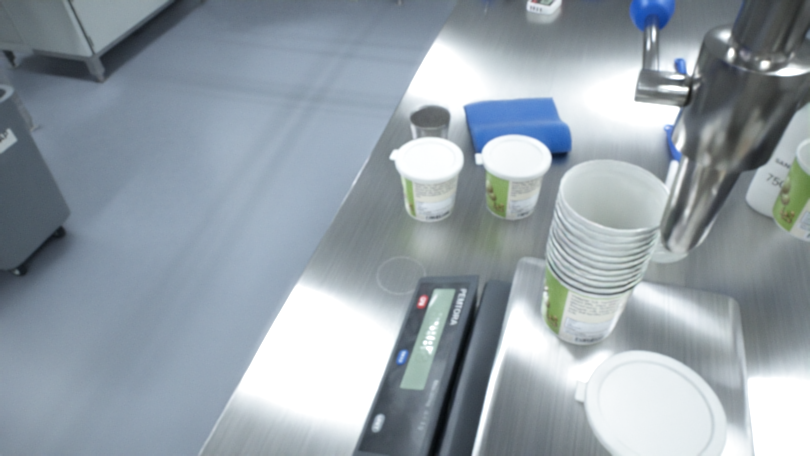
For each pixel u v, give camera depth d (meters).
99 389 1.736
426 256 0.885
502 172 0.860
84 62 3.195
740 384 0.594
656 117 1.117
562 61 1.282
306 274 0.870
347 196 0.991
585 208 0.601
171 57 3.194
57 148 2.627
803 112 0.809
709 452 0.537
